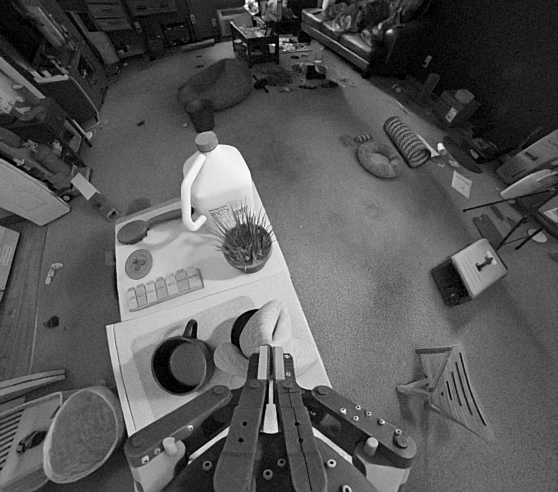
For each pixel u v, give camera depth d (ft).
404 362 3.916
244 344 0.746
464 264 3.693
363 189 5.521
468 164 6.110
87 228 5.236
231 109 6.970
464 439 3.243
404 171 5.819
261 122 6.607
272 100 7.165
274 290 1.488
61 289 4.560
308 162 5.875
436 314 4.255
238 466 0.200
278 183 5.591
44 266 4.816
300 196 5.429
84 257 4.898
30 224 5.402
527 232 5.057
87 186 4.418
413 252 4.833
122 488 1.937
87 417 2.862
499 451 3.184
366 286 4.553
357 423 0.278
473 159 6.213
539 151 5.017
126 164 6.104
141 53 9.849
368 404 3.642
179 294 1.815
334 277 4.642
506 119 5.860
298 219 5.179
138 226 1.948
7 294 4.506
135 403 1.191
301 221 5.158
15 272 4.756
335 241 4.956
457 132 6.898
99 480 2.275
